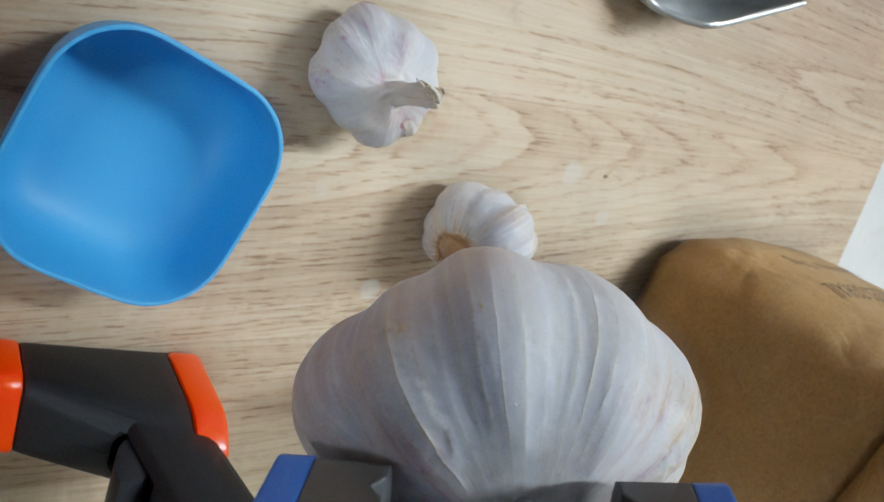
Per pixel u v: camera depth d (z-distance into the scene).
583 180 0.469
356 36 0.311
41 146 0.287
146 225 0.326
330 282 0.403
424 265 0.433
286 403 0.426
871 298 0.516
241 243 0.364
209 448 0.319
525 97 0.415
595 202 0.483
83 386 0.312
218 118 0.321
